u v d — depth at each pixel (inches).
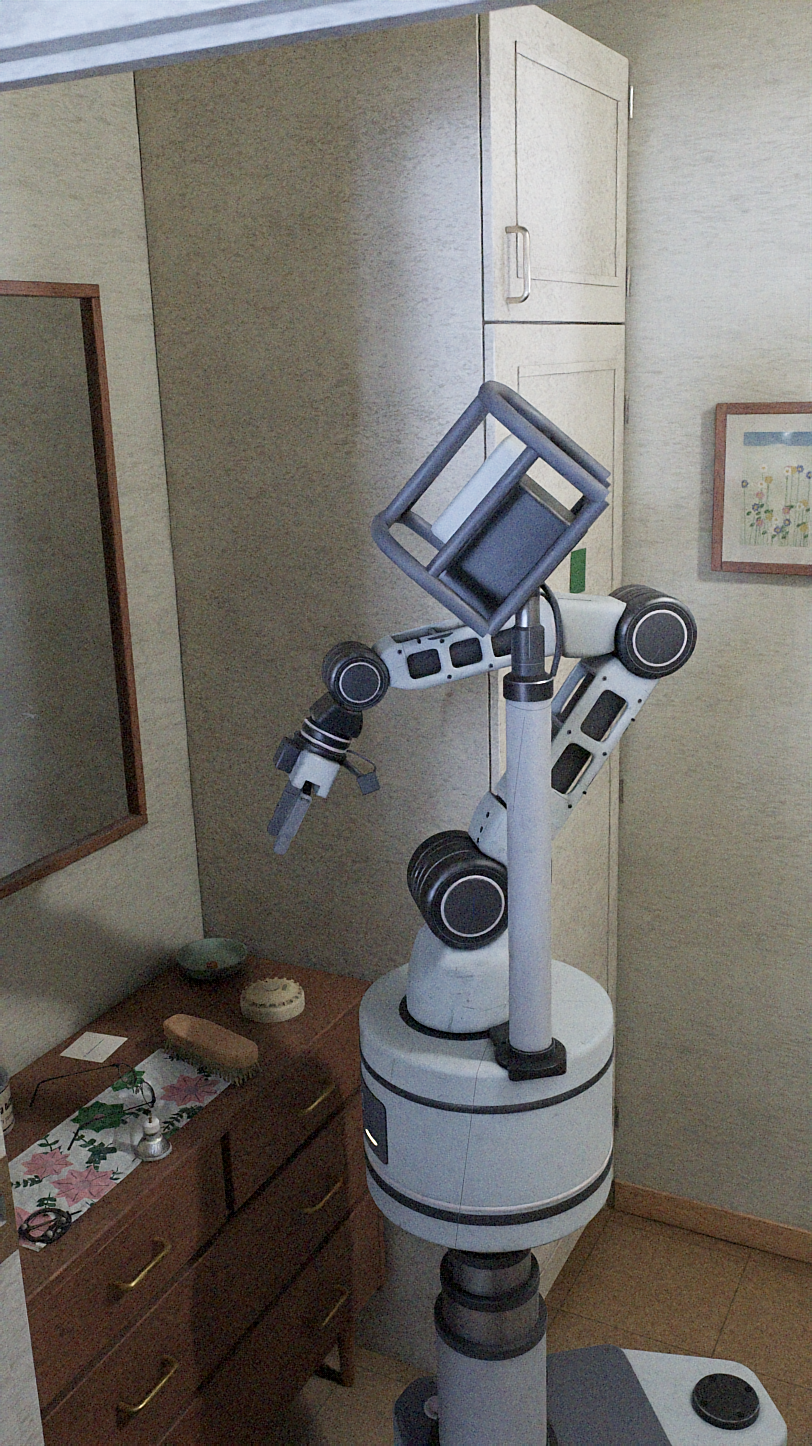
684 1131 107.11
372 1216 89.60
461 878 63.70
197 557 85.61
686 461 92.93
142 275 81.14
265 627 84.53
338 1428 90.09
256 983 83.98
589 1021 66.44
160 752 87.46
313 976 87.54
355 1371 95.09
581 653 62.91
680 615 62.86
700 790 98.83
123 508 81.66
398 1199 66.34
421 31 69.82
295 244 76.50
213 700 88.05
